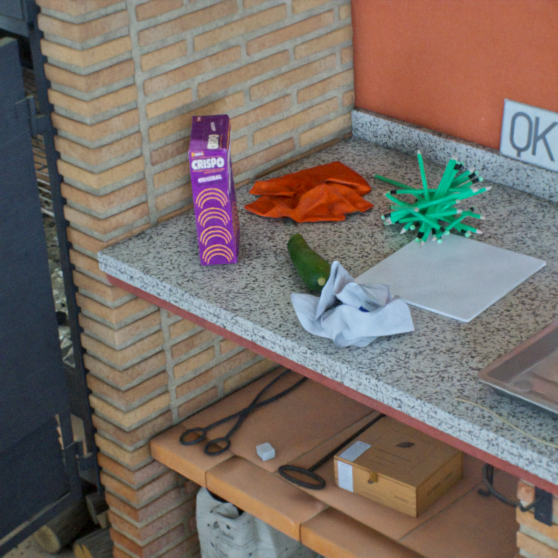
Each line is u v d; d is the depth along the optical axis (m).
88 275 2.860
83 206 2.786
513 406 2.241
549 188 2.821
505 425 2.200
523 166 2.847
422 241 2.685
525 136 2.833
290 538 2.976
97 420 3.022
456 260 2.637
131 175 2.776
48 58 2.692
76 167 2.747
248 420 3.034
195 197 2.622
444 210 2.768
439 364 2.355
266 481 2.852
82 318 2.920
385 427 2.866
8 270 2.787
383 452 2.795
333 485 2.828
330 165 3.020
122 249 2.761
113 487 3.071
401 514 2.740
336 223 2.800
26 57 3.728
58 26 2.623
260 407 3.073
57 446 3.028
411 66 2.988
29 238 2.812
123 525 3.100
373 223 2.791
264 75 2.932
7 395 2.861
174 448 2.965
